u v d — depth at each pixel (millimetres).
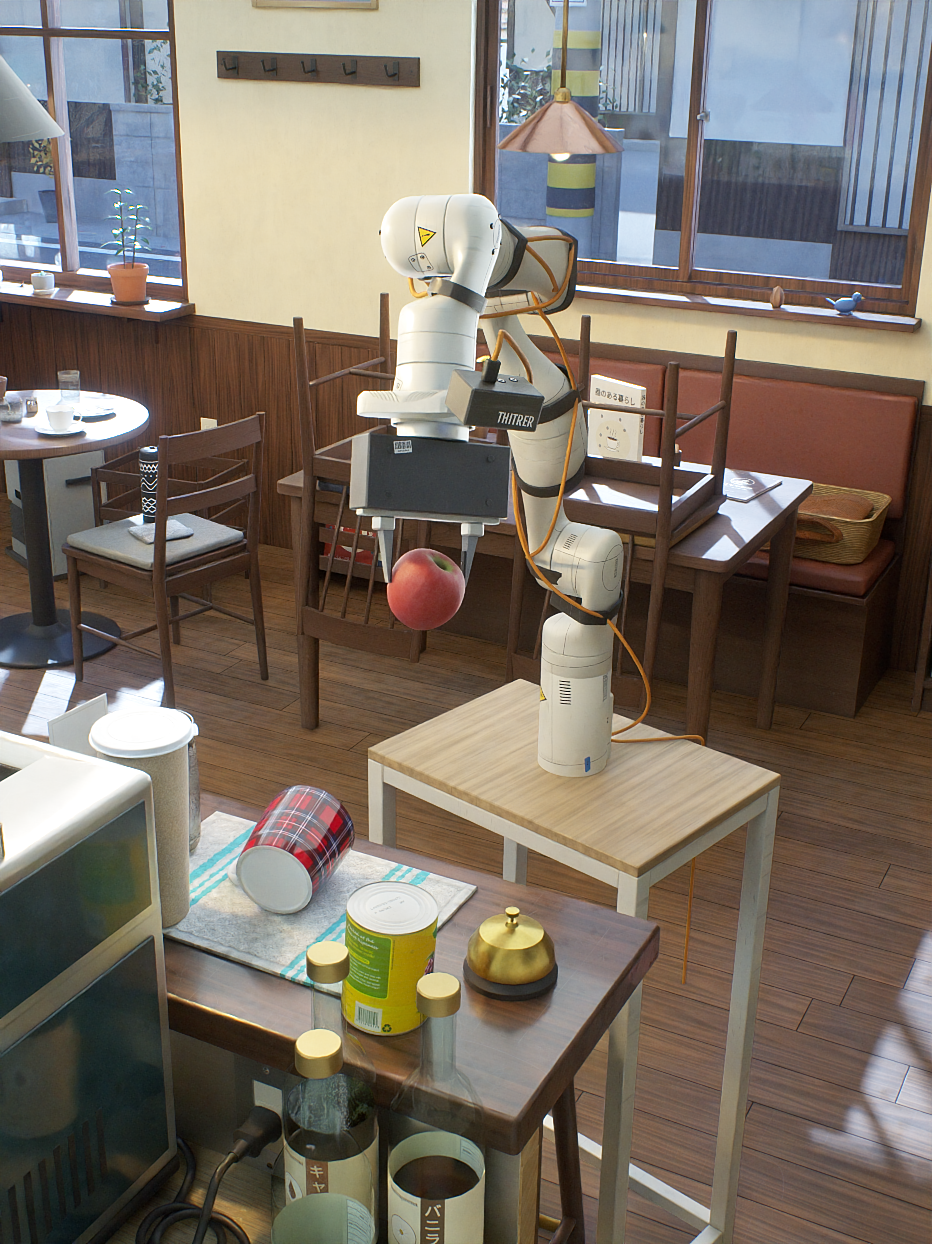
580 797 1950
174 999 1303
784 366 4429
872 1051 2898
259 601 4357
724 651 4382
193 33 5004
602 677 1962
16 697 4304
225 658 4586
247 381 5356
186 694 4342
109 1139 1205
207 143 5116
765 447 4483
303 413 3701
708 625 3480
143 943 1197
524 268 1513
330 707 4278
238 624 4838
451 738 2101
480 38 4587
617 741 2089
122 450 5725
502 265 1447
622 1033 1887
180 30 5023
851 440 4358
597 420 3932
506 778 1995
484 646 4705
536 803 1933
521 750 2071
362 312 5051
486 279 1352
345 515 3868
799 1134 2680
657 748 2083
